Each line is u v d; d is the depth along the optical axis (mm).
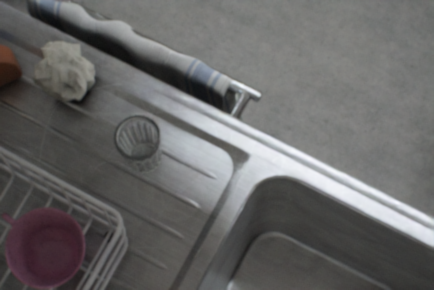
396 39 2023
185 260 952
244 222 1054
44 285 866
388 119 1954
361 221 993
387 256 1071
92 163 992
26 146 1000
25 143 1001
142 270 949
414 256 1011
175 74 1156
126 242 934
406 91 1977
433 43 2019
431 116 1956
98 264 825
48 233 925
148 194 979
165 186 982
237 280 1219
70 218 883
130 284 944
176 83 1181
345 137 1940
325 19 2042
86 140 1002
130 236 962
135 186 982
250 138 994
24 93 1023
